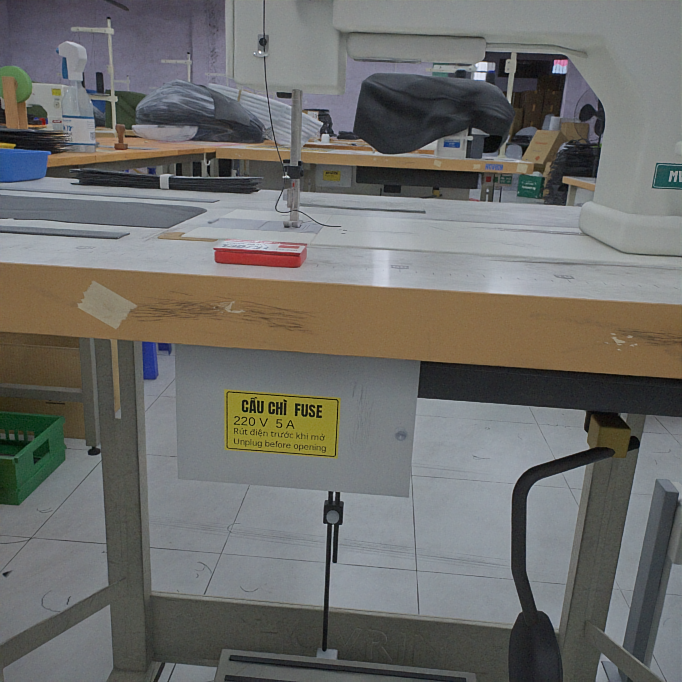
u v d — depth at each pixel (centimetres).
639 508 164.8
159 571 132.9
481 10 46.9
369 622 99.7
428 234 55.4
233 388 40.5
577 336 36.3
